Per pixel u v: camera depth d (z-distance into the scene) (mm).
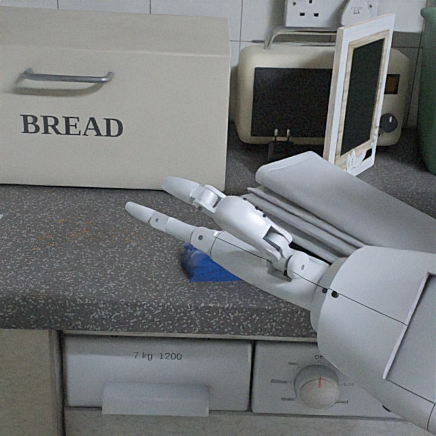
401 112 1155
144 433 898
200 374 857
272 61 1105
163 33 1034
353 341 447
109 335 846
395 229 811
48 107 955
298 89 1121
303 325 765
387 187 1059
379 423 893
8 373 819
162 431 897
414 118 1308
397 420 892
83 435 899
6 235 874
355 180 887
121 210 950
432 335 421
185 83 942
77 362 849
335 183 885
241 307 756
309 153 935
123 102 953
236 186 1038
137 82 942
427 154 1119
